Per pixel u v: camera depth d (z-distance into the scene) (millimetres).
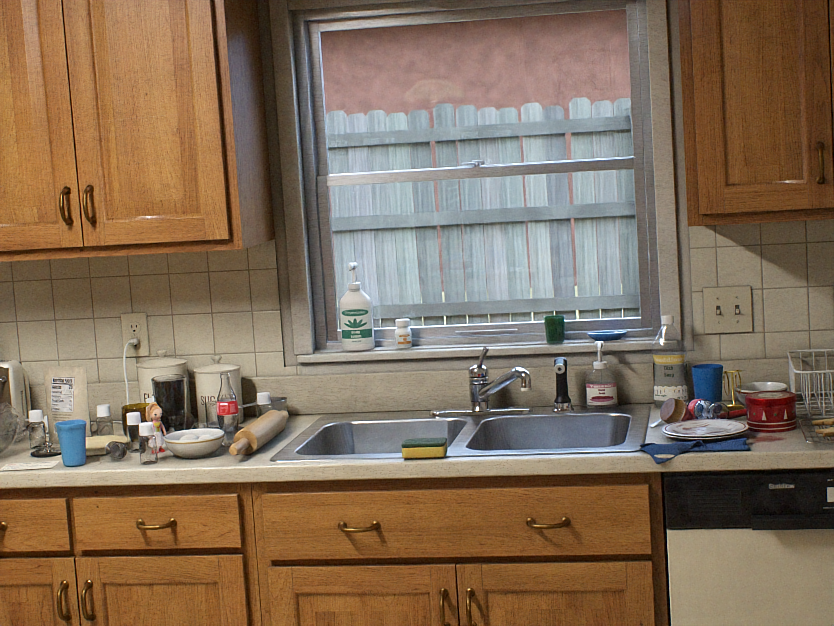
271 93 4200
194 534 3715
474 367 4083
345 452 4114
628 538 3545
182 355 4322
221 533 3704
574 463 3540
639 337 4151
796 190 3690
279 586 3696
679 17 3706
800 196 3690
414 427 4084
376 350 4238
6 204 4017
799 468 3462
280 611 3703
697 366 3979
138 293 4321
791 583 3496
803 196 3689
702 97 3699
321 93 4267
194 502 3706
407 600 3655
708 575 3524
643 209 4138
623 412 3998
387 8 4172
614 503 3541
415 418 4097
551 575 3585
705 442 3606
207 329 4301
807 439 3569
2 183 4012
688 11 3701
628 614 3567
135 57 3914
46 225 4006
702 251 4057
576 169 4154
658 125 4032
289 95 4181
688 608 3541
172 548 3751
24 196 4007
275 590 3699
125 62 3920
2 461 3907
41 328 4380
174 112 3915
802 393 4022
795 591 3497
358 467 3625
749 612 3519
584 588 3577
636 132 4142
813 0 3632
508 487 3589
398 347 4226
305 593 3691
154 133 3930
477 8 4171
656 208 4059
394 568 3645
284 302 4264
